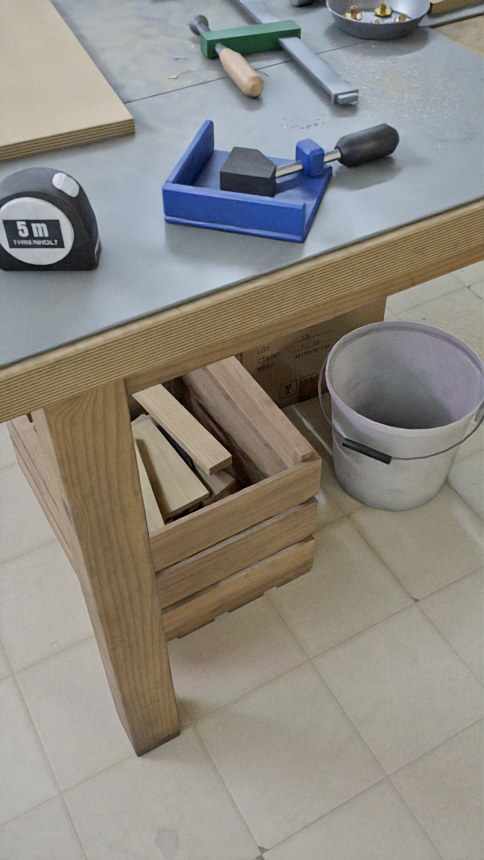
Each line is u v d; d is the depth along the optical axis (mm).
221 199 609
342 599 1329
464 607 1317
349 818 1102
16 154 706
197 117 756
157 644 975
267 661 1257
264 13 889
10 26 866
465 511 1447
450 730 1181
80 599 1335
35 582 1358
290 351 1522
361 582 1351
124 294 579
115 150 717
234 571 1238
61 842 1085
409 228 637
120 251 614
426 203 654
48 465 764
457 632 1287
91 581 828
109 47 863
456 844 1078
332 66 826
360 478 1407
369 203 655
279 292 605
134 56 847
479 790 1124
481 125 739
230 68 791
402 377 1498
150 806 1115
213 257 608
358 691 1223
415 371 1481
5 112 735
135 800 1121
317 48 856
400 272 659
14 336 550
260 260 605
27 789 1132
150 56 847
